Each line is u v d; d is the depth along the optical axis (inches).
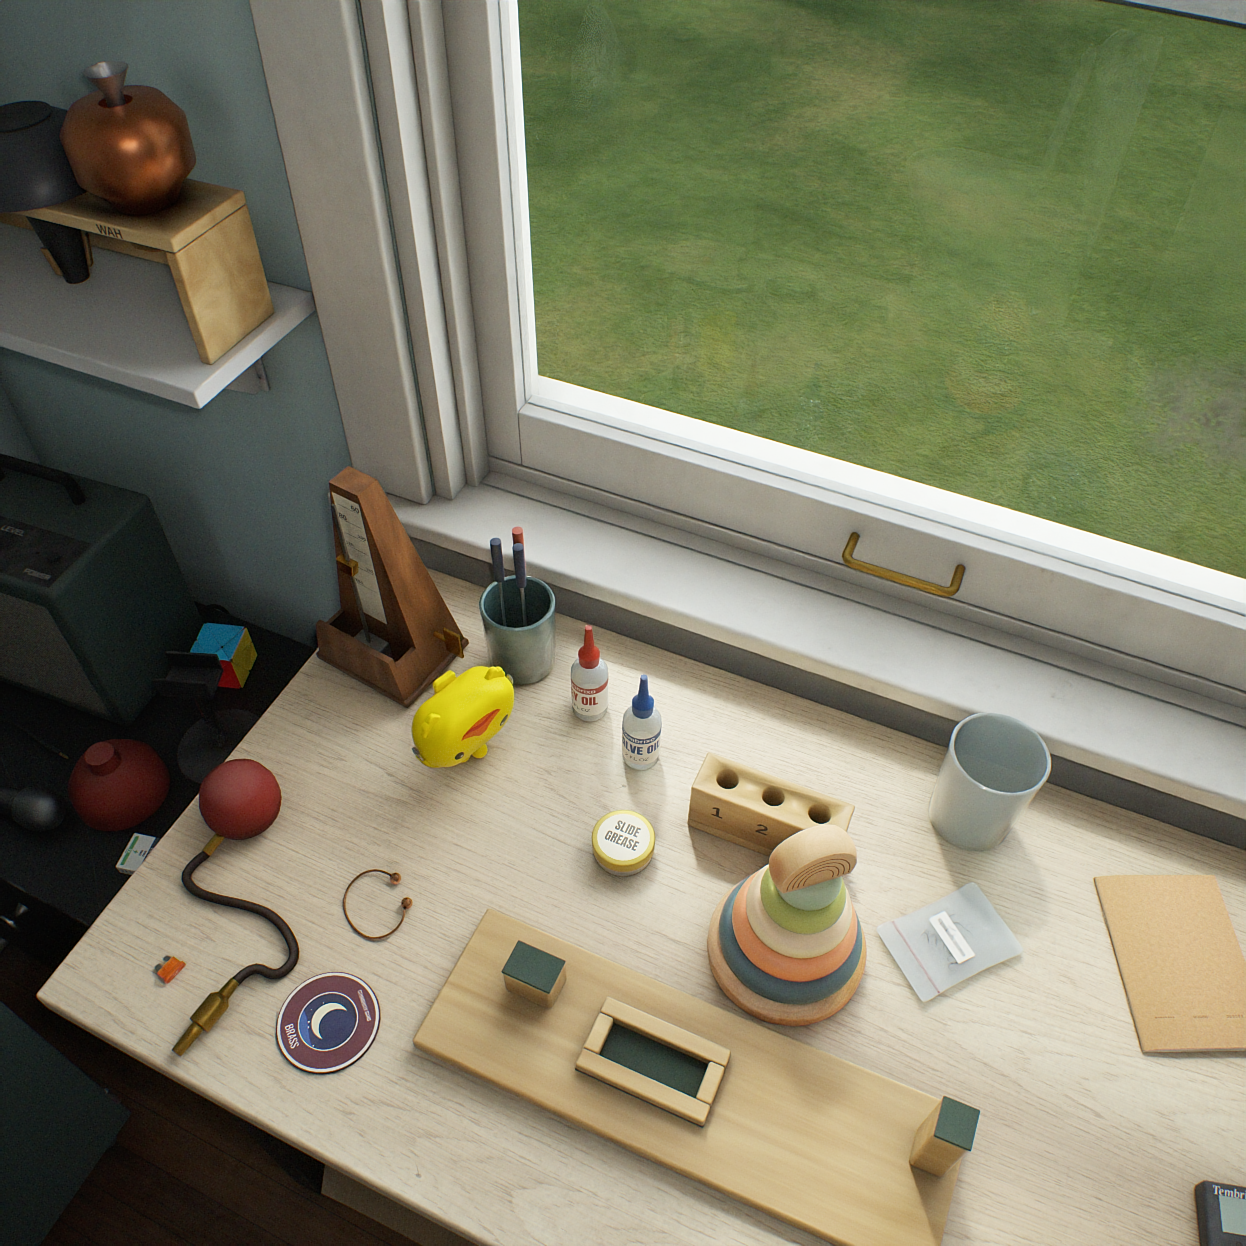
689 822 35.37
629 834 34.32
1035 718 35.72
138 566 46.49
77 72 34.70
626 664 40.26
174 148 30.64
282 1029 30.68
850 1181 27.53
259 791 34.15
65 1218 52.36
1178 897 33.55
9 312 36.58
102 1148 50.68
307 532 48.75
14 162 31.58
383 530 34.83
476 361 39.68
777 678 41.01
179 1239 51.92
